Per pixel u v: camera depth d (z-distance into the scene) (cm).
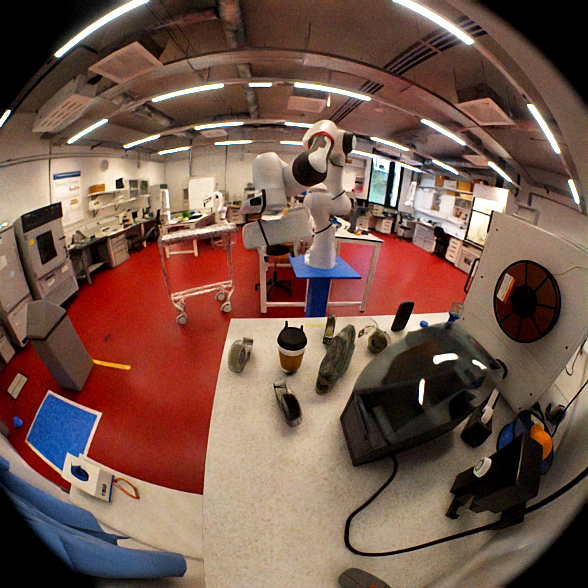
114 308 202.7
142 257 379.6
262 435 32.8
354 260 412.4
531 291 25.0
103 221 309.6
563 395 24.8
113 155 272.3
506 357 36.0
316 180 47.0
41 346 62.2
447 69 87.7
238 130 486.4
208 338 180.9
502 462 12.4
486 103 78.7
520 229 29.6
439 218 604.2
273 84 160.5
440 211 572.3
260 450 30.0
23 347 87.3
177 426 102.2
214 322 202.8
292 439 32.6
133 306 212.0
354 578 7.1
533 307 24.5
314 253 103.4
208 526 15.8
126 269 317.8
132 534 20.5
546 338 22.9
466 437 27.6
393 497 21.5
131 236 384.9
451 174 498.5
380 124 397.1
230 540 14.5
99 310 193.8
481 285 47.0
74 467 26.3
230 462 27.1
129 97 125.9
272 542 15.3
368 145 614.1
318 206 87.6
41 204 112.7
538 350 25.1
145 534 23.7
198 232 174.9
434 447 28.8
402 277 356.2
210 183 431.7
